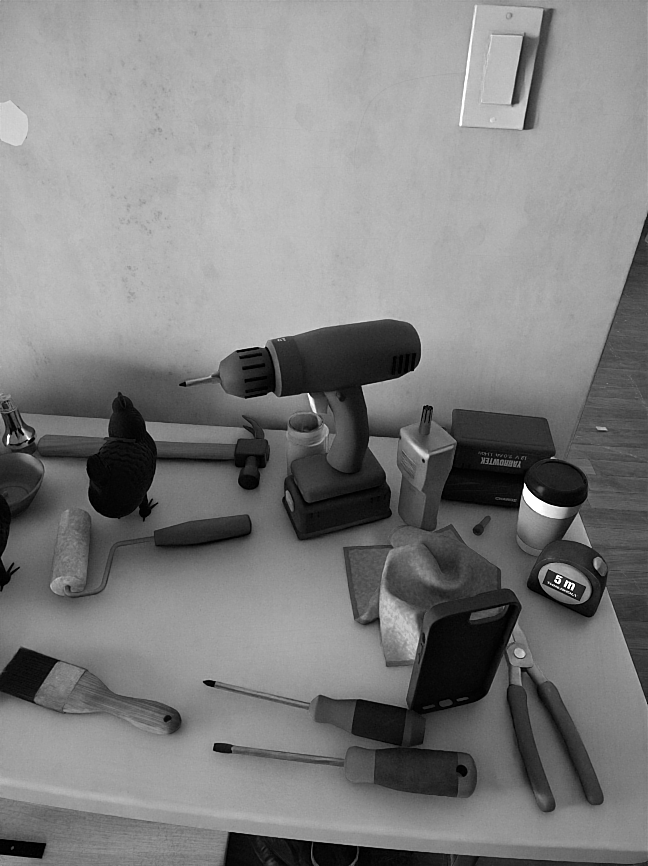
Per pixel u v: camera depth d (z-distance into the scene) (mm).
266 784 433
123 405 612
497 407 809
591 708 485
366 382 552
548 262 676
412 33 549
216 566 611
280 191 656
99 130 630
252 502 693
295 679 507
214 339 783
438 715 481
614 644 537
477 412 698
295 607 570
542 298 705
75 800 428
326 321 752
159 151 639
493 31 535
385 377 555
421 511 625
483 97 569
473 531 653
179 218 685
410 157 620
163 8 552
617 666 518
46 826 992
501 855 418
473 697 492
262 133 619
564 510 566
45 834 981
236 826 425
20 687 481
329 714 463
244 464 738
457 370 778
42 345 814
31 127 633
